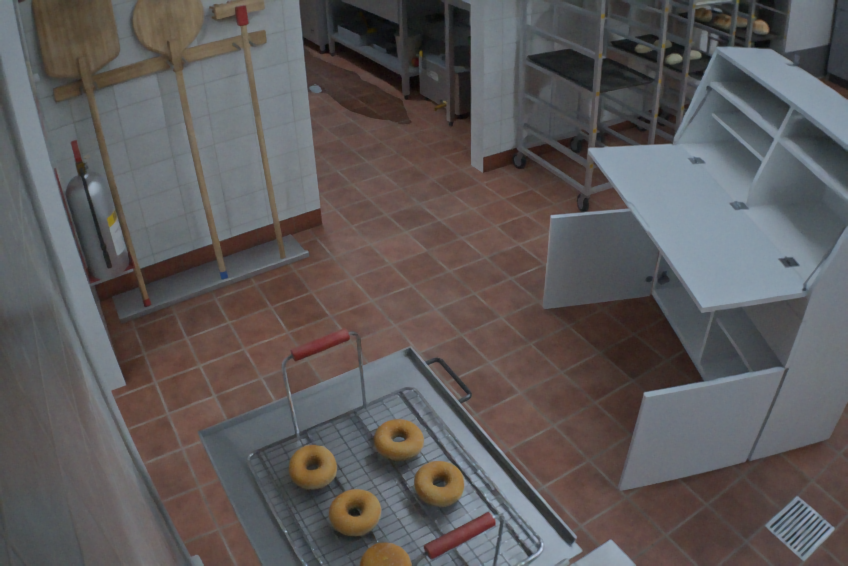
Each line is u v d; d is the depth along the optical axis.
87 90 2.551
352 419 1.292
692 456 2.138
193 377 2.713
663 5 3.131
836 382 2.061
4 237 0.603
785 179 2.147
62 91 2.545
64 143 2.679
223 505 2.204
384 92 5.097
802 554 1.993
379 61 5.123
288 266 3.320
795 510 2.054
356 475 1.203
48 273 0.963
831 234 2.046
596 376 2.653
